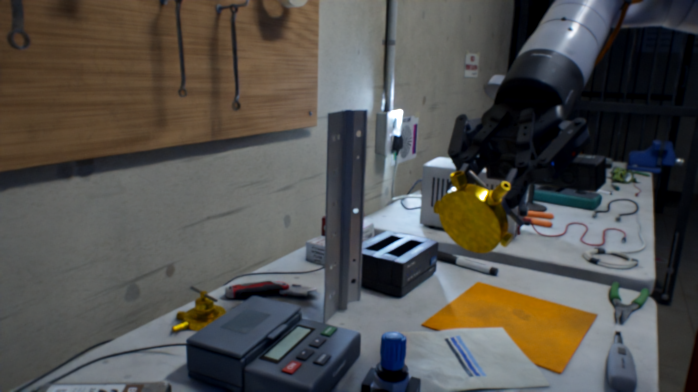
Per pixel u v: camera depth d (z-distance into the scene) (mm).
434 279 1019
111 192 783
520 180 462
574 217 1497
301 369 627
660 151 4689
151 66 790
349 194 829
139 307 862
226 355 637
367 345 768
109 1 715
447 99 2053
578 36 521
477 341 777
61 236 724
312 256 1084
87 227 757
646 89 4647
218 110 928
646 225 1440
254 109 1014
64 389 599
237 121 976
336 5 1251
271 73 1043
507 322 846
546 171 461
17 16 577
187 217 927
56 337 739
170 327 801
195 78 870
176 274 924
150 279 874
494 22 2481
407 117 1723
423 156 1913
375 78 1485
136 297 853
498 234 446
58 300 734
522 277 1044
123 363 702
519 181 462
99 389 601
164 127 829
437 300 926
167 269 903
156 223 867
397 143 1540
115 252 805
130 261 832
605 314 894
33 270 696
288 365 629
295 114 1136
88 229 759
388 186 1676
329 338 701
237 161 1021
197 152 925
